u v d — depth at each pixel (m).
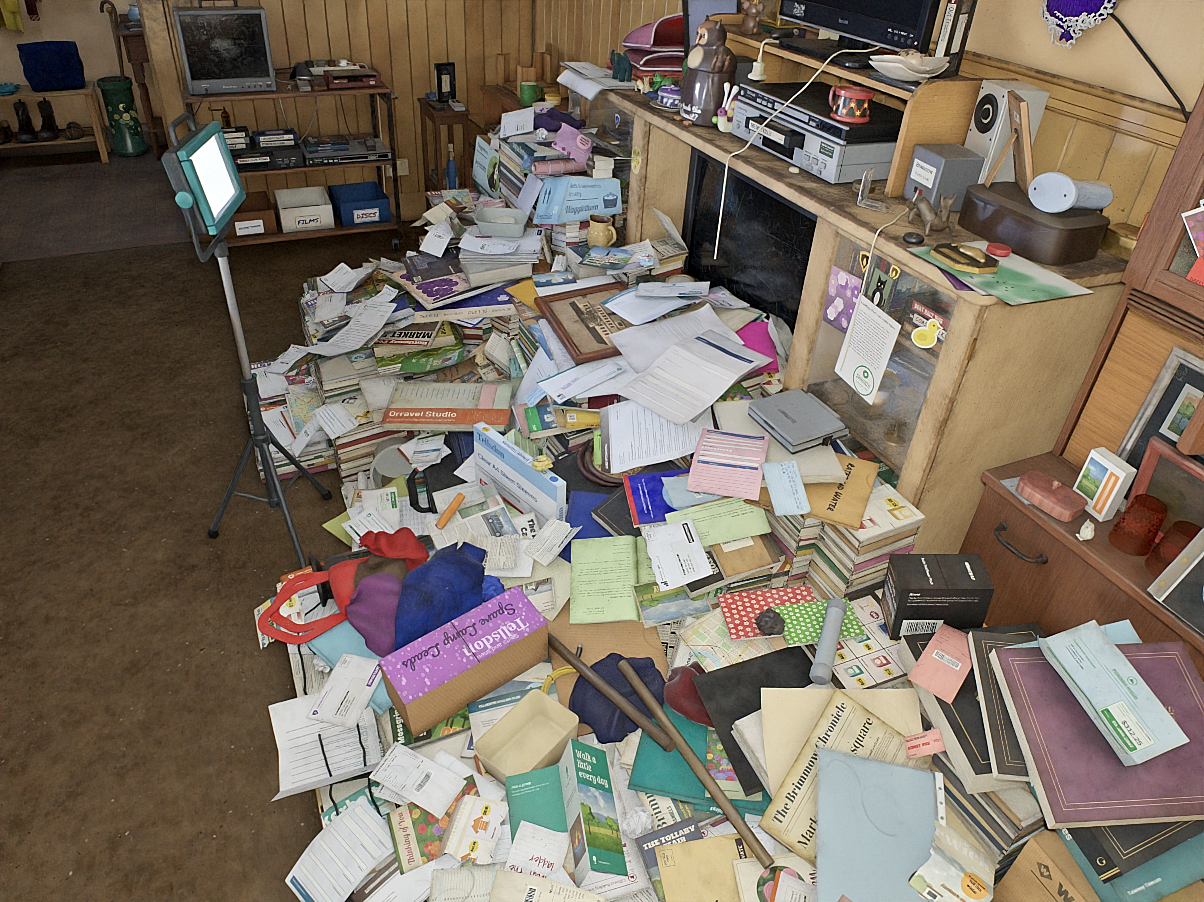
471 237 2.705
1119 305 1.465
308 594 2.146
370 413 2.593
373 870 1.538
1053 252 1.496
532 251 2.665
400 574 1.880
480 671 1.621
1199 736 1.163
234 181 1.930
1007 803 1.304
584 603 1.728
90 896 1.556
